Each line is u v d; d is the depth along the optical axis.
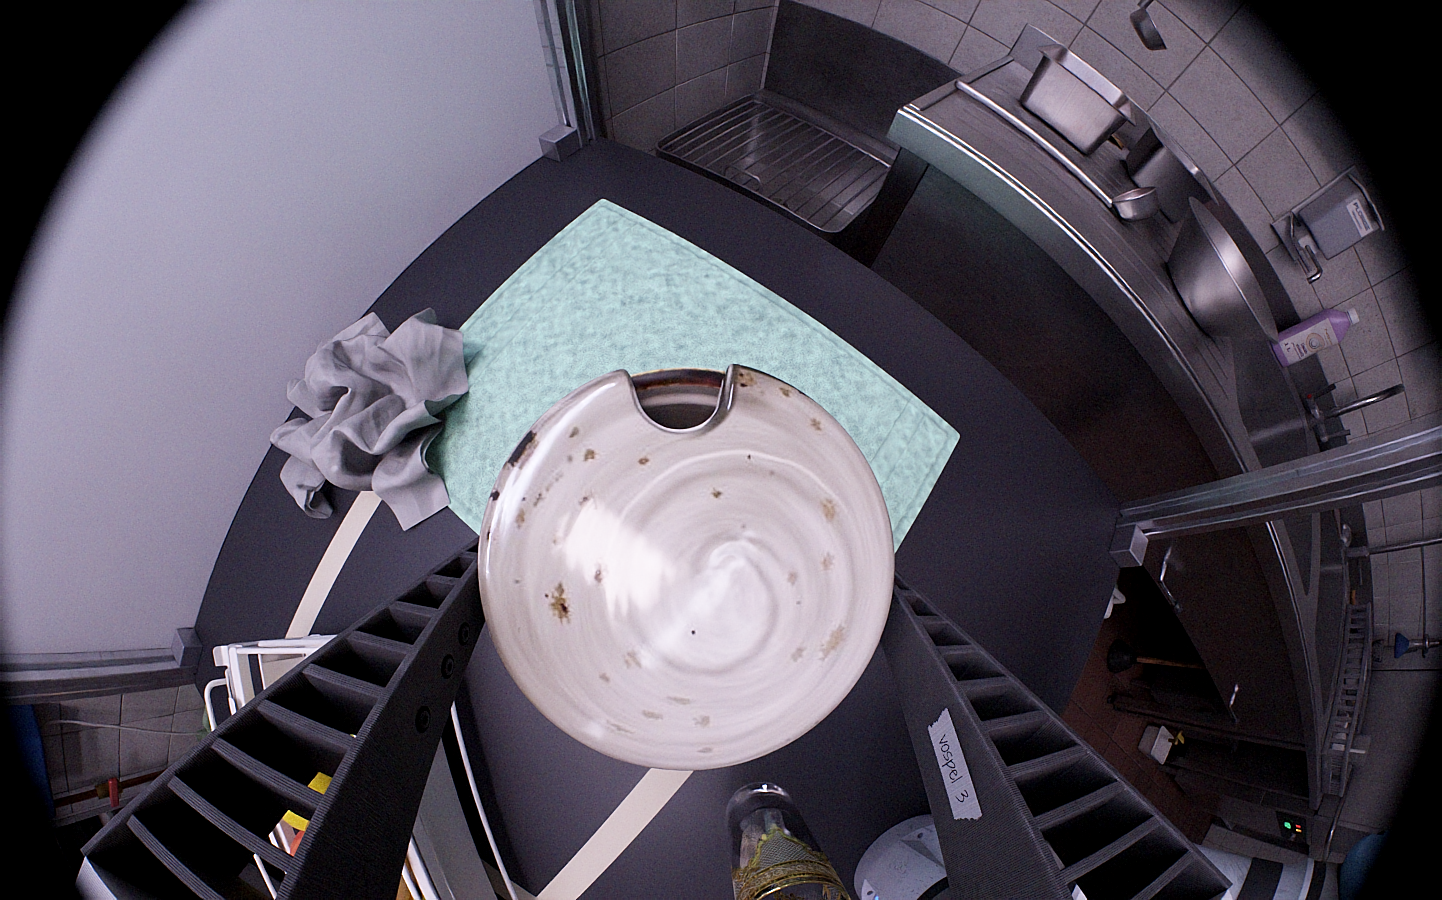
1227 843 0.847
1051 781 0.055
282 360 0.289
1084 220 0.289
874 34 0.518
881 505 0.088
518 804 0.303
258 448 0.311
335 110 0.159
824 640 0.084
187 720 0.379
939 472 0.376
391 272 0.359
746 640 0.081
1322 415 0.304
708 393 0.097
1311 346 0.256
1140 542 0.356
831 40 0.584
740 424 0.083
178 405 0.183
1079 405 0.466
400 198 0.298
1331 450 0.108
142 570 0.182
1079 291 0.340
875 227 0.474
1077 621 0.371
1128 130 0.353
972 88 0.295
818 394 0.378
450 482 0.339
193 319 0.161
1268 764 0.541
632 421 0.080
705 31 0.534
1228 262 0.248
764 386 0.085
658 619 0.079
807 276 0.404
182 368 0.172
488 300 0.369
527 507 0.077
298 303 0.269
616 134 0.656
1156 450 0.400
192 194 0.093
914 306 0.411
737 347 0.379
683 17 0.468
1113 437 0.453
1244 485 0.215
